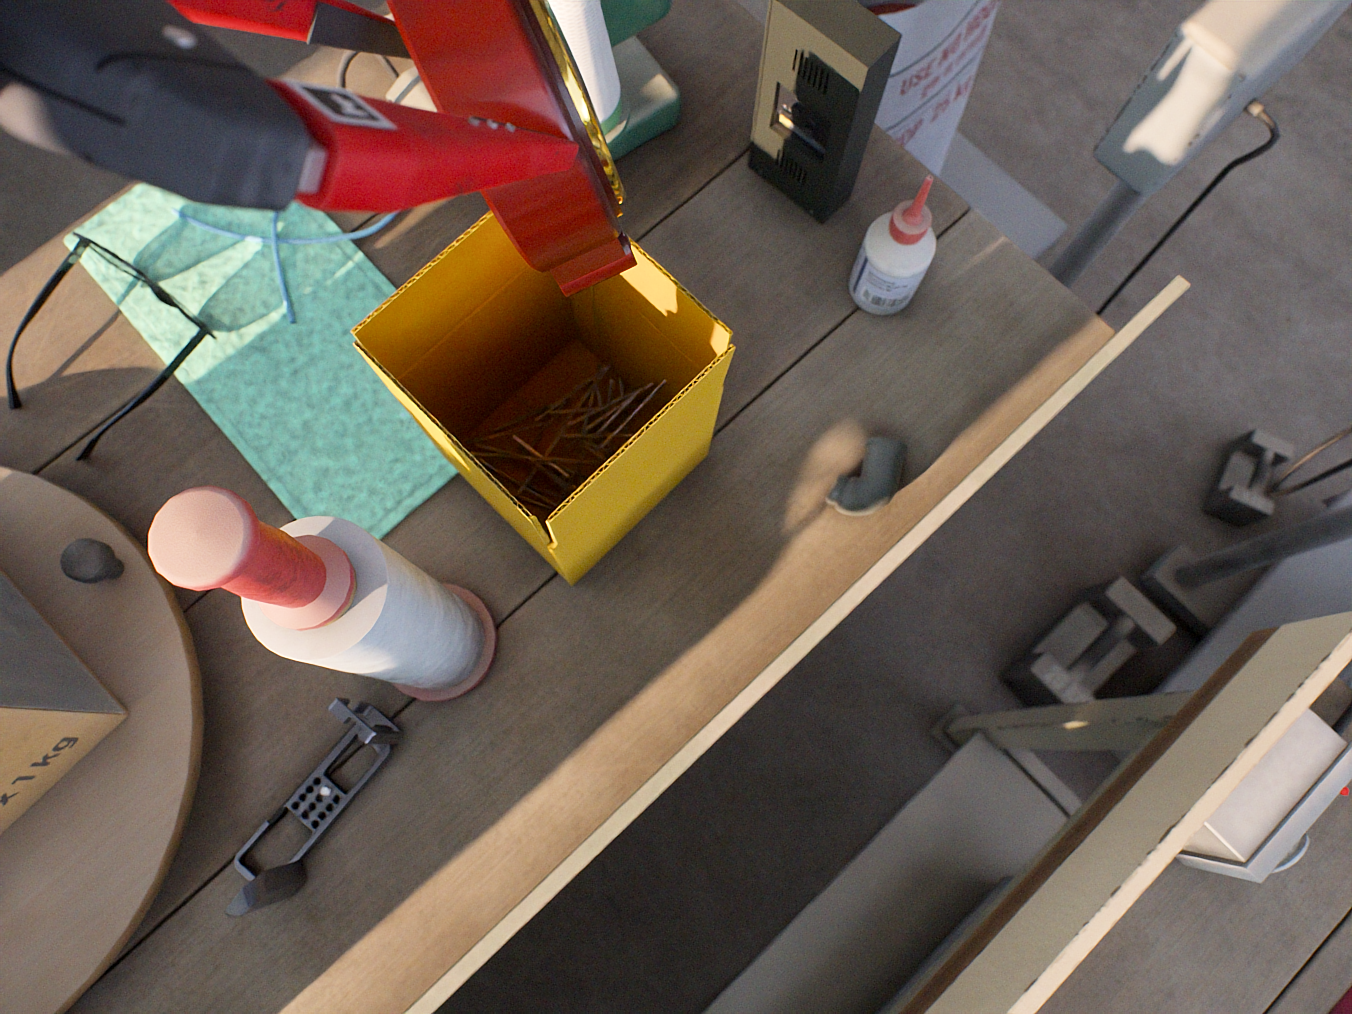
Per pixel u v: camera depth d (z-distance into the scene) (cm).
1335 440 116.2
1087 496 164.3
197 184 17.8
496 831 69.1
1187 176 180.9
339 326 79.5
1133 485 164.7
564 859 61.8
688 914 147.0
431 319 58.3
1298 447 166.3
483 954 57.8
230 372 78.5
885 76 67.1
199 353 79.0
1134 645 150.0
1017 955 61.8
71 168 183.5
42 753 61.2
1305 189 180.0
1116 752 147.7
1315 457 165.8
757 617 73.1
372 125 20.4
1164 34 189.6
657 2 72.9
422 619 54.0
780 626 72.9
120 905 63.6
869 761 152.8
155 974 66.8
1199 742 66.8
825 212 80.2
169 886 68.3
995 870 129.7
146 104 16.9
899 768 152.5
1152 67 82.9
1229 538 162.1
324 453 76.5
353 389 78.0
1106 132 91.7
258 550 37.6
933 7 105.4
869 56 63.3
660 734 70.8
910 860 130.1
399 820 69.4
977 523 163.2
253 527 36.0
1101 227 115.9
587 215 32.9
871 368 78.5
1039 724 113.5
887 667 156.8
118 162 17.5
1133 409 168.5
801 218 82.3
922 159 137.4
